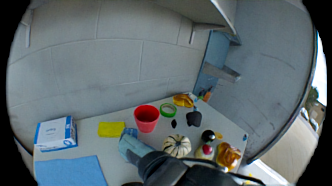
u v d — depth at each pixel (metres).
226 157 0.249
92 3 0.158
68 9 0.106
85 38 0.215
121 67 0.367
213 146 0.346
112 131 0.298
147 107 0.406
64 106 0.239
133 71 0.414
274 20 0.355
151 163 0.097
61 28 0.125
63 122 0.200
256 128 0.798
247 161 0.795
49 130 0.127
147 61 0.435
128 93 0.451
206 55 0.701
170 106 0.555
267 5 0.326
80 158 0.165
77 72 0.246
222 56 0.938
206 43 0.656
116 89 0.398
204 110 0.596
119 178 0.173
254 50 0.744
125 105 0.472
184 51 0.554
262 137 0.696
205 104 0.666
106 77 0.342
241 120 1.002
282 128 0.438
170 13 0.366
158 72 0.510
